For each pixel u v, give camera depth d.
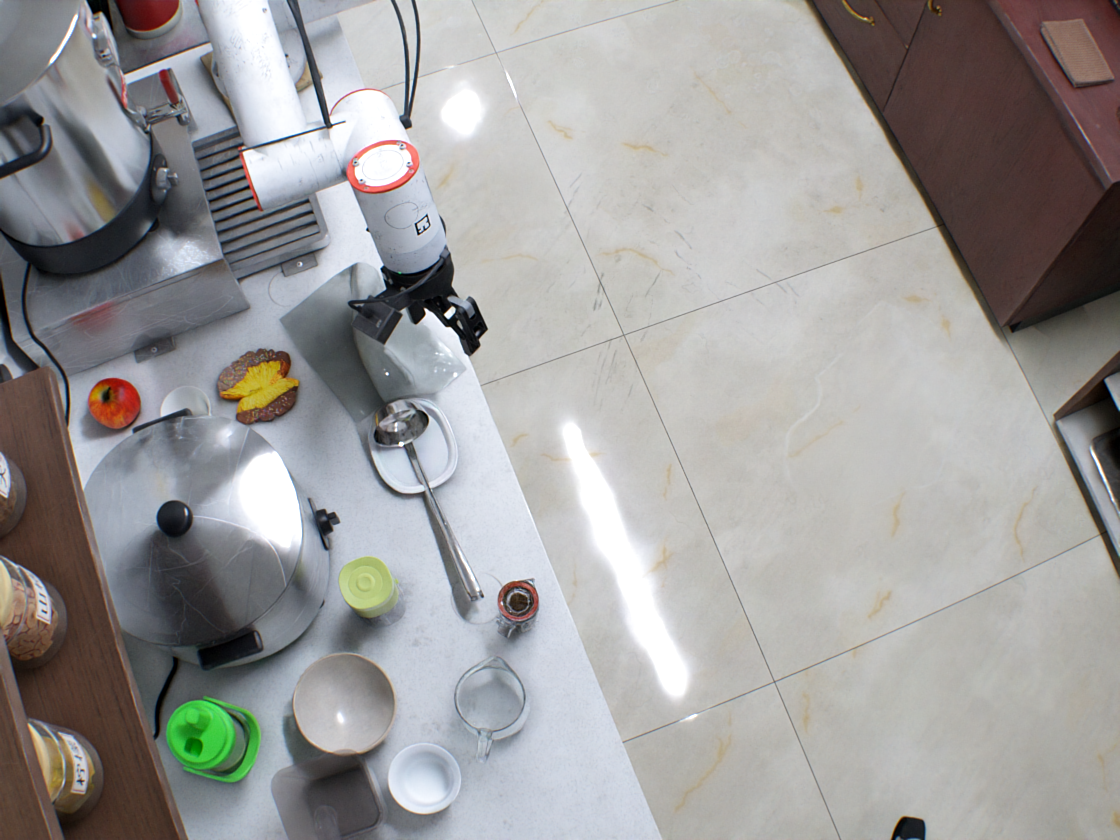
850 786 2.326
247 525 1.373
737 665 2.413
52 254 1.490
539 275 2.703
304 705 1.491
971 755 2.341
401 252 1.362
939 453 2.561
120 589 1.353
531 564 1.592
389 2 2.965
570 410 2.597
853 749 2.352
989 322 2.664
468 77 2.883
